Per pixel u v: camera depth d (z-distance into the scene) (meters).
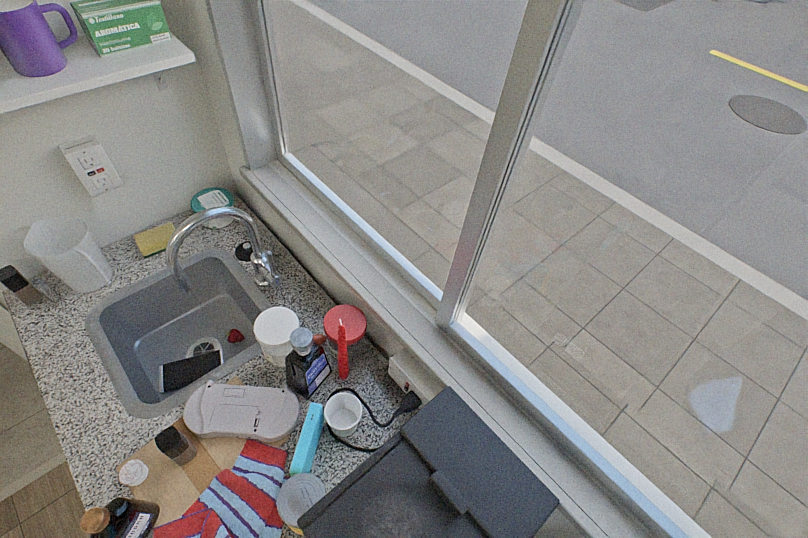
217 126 1.066
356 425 0.783
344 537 0.441
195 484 0.733
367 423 0.823
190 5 0.818
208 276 1.090
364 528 0.447
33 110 0.795
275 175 1.033
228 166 1.164
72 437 0.771
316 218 0.950
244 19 0.801
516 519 0.452
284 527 0.706
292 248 1.091
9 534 1.405
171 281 1.022
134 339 1.043
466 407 0.525
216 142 1.093
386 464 0.488
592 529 0.600
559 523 0.694
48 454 1.563
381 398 0.856
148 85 0.900
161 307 1.048
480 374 0.739
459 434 0.504
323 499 0.462
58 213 0.943
